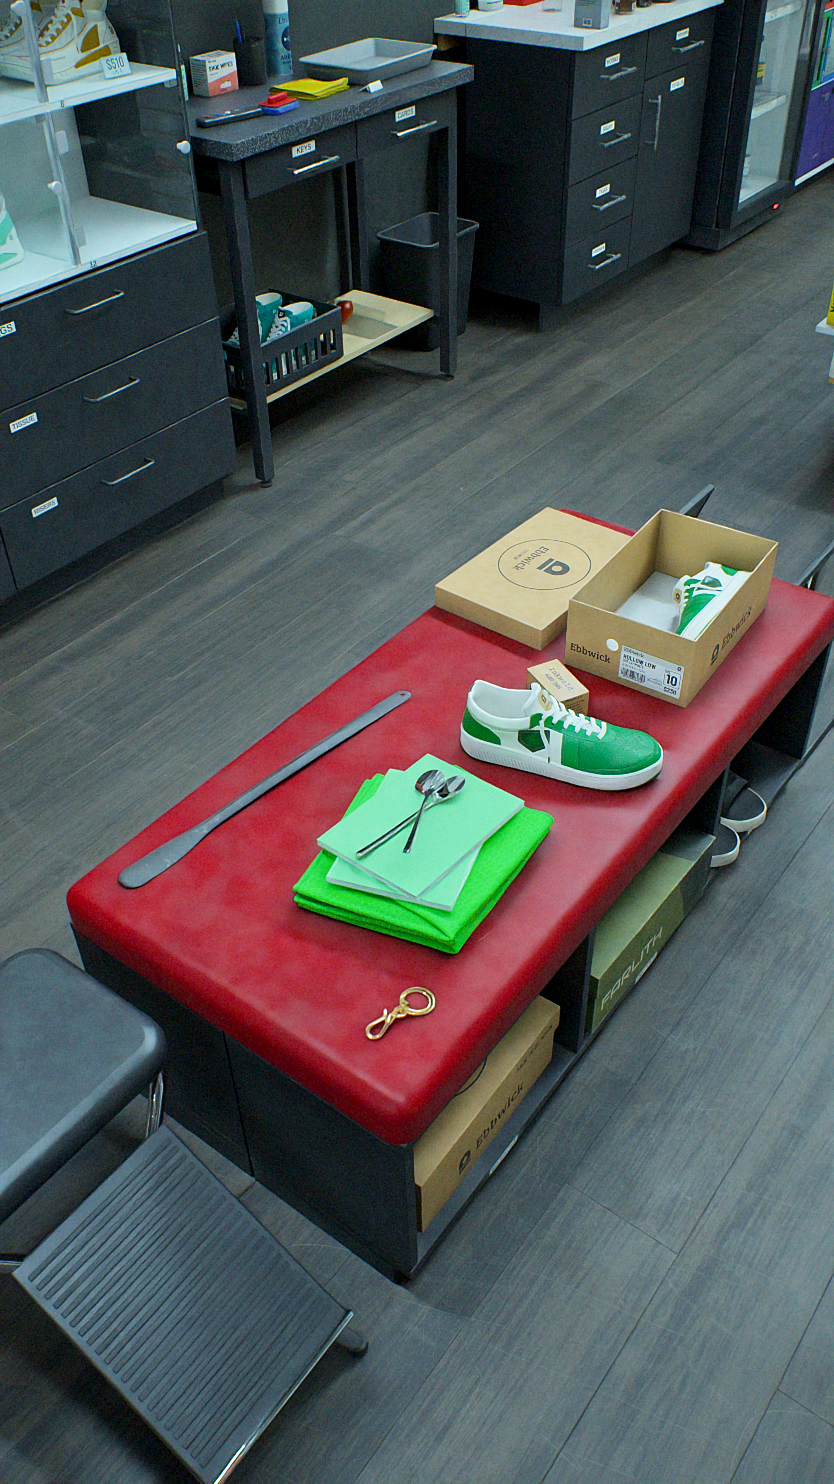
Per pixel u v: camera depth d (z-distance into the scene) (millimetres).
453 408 3715
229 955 1513
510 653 1991
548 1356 1556
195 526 3194
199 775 2433
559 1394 1520
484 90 3811
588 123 3768
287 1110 1534
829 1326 1578
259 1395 1386
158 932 1545
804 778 2393
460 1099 1622
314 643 2776
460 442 3538
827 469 3370
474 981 1476
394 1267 1605
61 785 2418
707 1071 1879
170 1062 1705
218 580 2989
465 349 4063
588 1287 1624
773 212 4969
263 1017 1445
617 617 1851
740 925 2105
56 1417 1511
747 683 1920
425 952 1511
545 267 4015
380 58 3379
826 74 5107
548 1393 1522
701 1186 1732
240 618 2860
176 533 3168
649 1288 1621
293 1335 1431
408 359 4008
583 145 3793
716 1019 1954
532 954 1512
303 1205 1685
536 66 3665
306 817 1701
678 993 1995
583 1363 1549
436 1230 1618
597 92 3743
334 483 3361
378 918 1502
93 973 1703
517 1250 1665
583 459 3443
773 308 4293
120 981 1654
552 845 1651
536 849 1645
